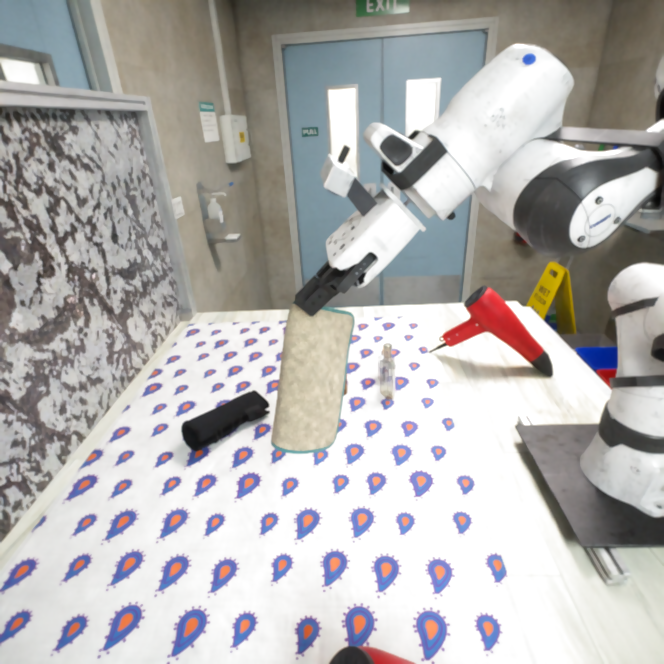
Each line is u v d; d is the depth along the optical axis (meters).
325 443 0.598
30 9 1.169
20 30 1.133
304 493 0.828
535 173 0.409
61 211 0.956
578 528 0.687
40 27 1.204
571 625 0.592
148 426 1.043
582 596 0.626
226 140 2.584
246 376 1.225
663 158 0.374
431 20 2.818
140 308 1.300
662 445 0.672
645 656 0.554
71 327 0.977
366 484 0.839
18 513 0.807
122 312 1.197
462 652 0.569
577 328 3.239
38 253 0.881
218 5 2.566
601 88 2.858
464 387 1.117
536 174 0.407
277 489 0.841
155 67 1.750
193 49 2.160
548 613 0.608
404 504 0.791
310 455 0.921
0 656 0.597
